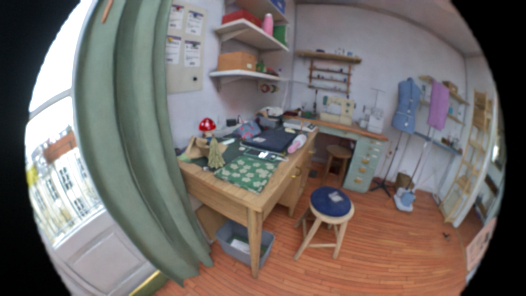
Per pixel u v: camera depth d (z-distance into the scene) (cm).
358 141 137.9
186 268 58.7
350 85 165.1
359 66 148.3
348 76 160.7
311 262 84.5
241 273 76.1
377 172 186.5
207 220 89.0
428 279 32.4
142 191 34.8
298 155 70.0
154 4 16.5
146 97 29.3
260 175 51.1
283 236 107.0
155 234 41.2
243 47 92.4
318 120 154.2
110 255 32.2
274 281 72.0
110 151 24.3
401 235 89.4
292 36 163.6
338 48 143.3
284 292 64.4
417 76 106.9
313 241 101.7
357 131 131.7
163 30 27.0
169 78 54.0
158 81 35.0
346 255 85.9
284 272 78.2
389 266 65.6
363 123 142.6
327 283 67.4
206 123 71.7
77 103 12.3
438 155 119.7
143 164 39.2
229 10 65.2
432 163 129.5
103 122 20.9
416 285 36.1
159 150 37.1
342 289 60.8
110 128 22.9
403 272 54.5
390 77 131.7
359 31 124.9
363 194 153.8
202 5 48.1
